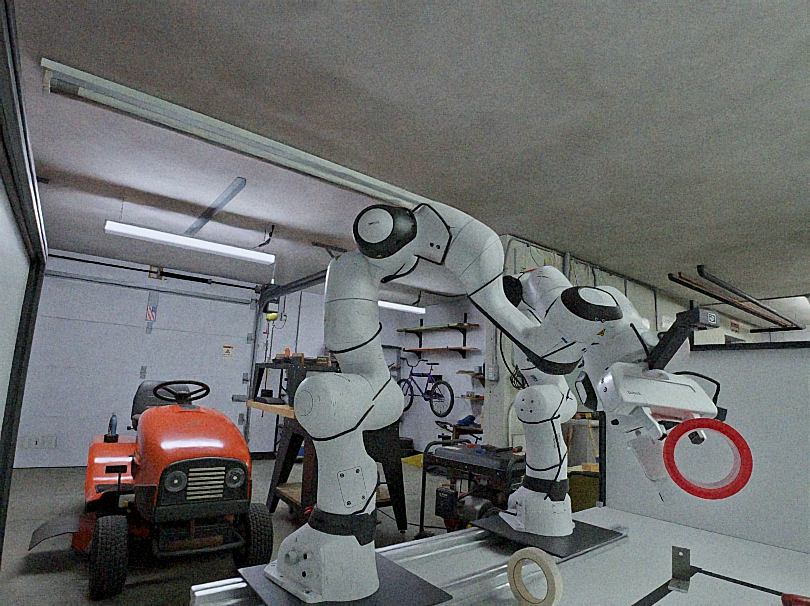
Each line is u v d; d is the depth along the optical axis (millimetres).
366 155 2387
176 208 3321
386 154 2365
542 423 1150
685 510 1402
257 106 1982
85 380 4717
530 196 2784
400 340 7370
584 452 3203
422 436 6710
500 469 2437
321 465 803
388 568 884
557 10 1369
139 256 4859
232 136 2172
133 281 5099
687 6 1305
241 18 1470
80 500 3499
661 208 2825
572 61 1590
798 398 1215
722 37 1410
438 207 864
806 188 2391
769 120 1824
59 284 4661
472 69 1672
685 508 1403
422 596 772
